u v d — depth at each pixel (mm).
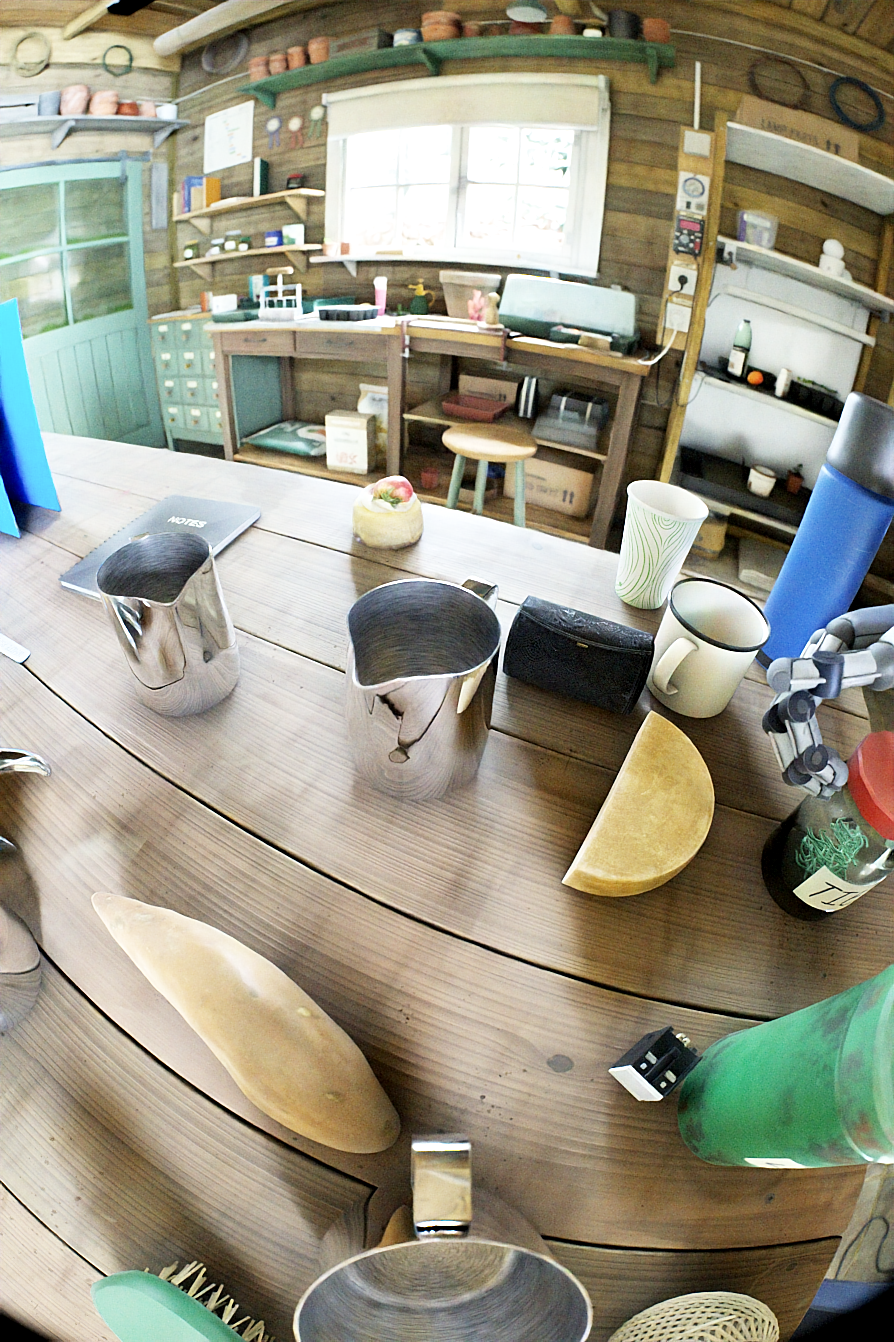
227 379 2186
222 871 262
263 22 1308
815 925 223
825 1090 78
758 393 1379
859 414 273
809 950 211
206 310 2224
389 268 2090
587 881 250
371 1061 184
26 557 517
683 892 257
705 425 1903
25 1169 82
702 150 955
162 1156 121
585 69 1167
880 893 229
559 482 1970
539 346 1522
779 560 1886
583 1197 118
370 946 235
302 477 690
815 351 1485
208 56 1460
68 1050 154
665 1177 119
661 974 217
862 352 1362
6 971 152
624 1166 129
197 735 340
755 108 816
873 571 1827
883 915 215
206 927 205
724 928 234
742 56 833
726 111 1054
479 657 321
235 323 1940
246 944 228
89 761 309
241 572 503
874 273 1161
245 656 407
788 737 208
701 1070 159
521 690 393
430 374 2345
